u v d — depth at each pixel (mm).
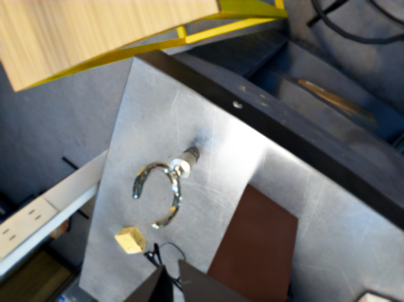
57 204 328
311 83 1001
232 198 288
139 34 316
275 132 252
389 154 640
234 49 462
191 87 248
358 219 236
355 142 666
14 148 2491
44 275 3144
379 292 267
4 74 1981
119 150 326
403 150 883
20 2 368
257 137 240
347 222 243
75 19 342
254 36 673
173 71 259
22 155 2480
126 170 339
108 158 342
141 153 312
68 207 336
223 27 1012
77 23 344
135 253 438
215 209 307
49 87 1809
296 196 253
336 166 257
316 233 264
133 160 324
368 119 861
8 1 377
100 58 664
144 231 391
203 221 325
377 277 258
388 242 233
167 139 285
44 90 1849
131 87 271
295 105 689
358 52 961
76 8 333
